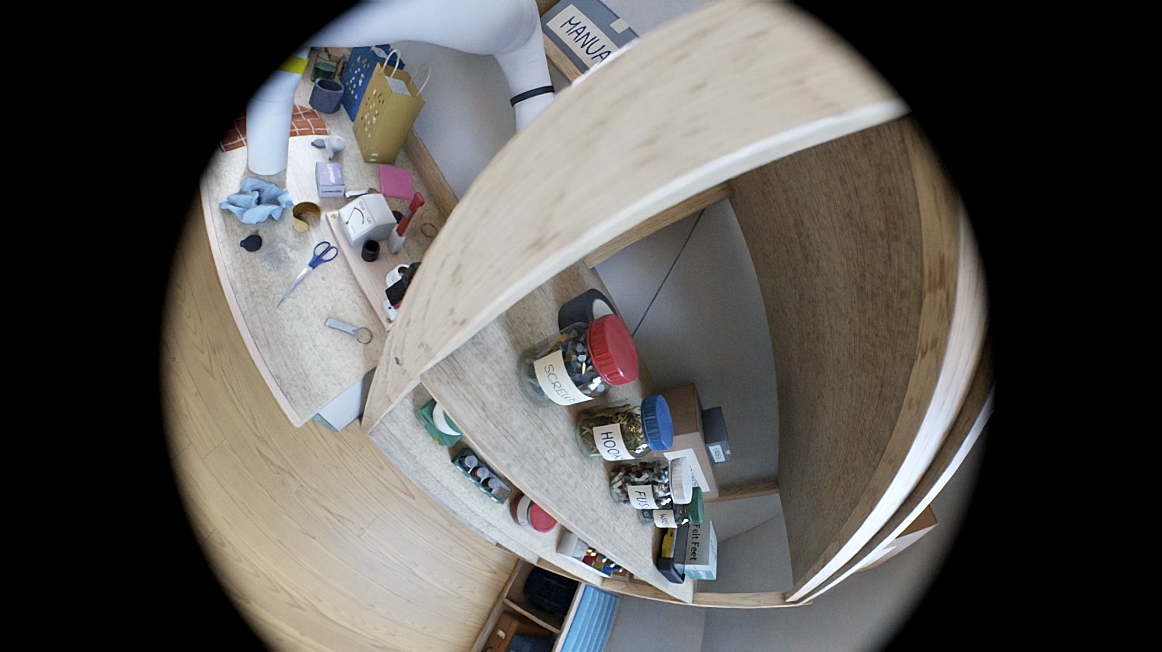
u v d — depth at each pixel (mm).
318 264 254
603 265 504
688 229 393
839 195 80
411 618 583
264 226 156
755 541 792
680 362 563
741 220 308
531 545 512
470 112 361
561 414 256
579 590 863
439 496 663
